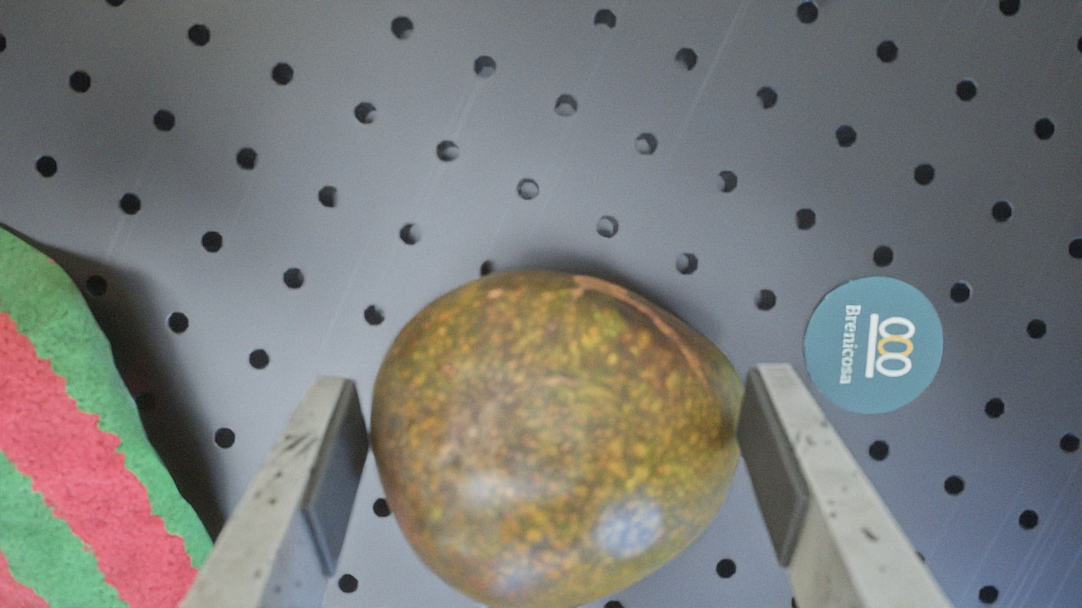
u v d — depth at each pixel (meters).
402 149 0.189
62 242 0.191
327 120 0.188
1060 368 0.196
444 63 0.187
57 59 0.186
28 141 0.188
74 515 0.167
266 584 0.095
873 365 0.194
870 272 0.193
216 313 0.193
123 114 0.188
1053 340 0.195
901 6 0.187
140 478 0.171
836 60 0.188
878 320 0.193
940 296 0.194
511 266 0.192
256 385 0.195
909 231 0.192
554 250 0.192
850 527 0.099
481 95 0.188
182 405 0.195
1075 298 0.194
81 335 0.169
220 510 0.198
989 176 0.191
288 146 0.189
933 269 0.193
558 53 0.187
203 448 0.196
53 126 0.188
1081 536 0.200
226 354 0.194
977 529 0.200
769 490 0.121
